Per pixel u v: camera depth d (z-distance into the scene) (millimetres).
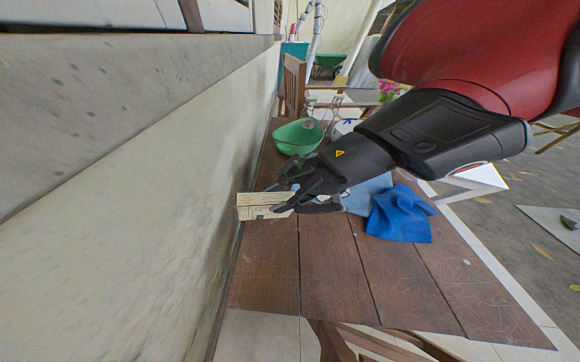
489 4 96
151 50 69
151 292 183
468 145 87
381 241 324
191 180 240
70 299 104
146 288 174
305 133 576
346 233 336
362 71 2852
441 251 311
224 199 428
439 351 409
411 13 134
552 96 81
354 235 333
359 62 2730
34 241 85
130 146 133
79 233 104
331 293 258
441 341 554
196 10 201
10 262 77
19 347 84
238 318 592
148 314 183
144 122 70
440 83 101
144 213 157
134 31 201
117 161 124
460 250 312
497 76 84
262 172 480
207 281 376
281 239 324
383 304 248
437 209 386
